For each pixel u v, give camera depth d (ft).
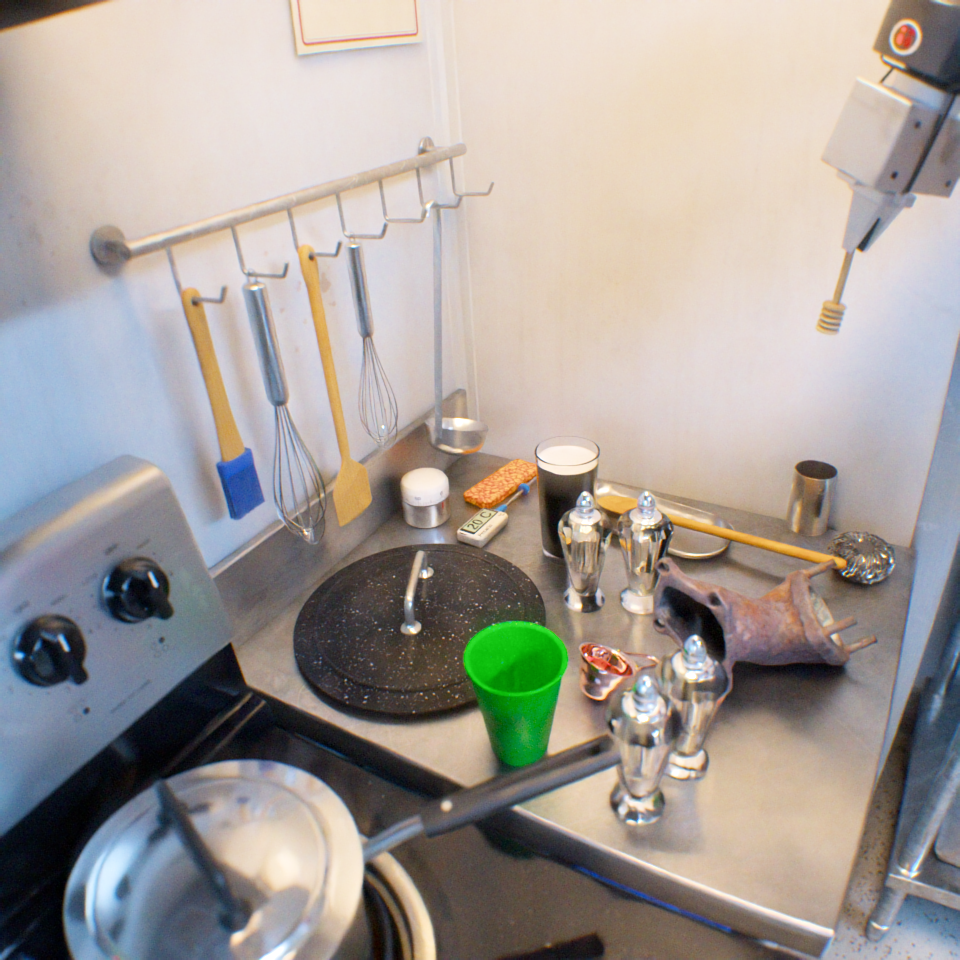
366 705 2.372
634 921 1.768
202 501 2.479
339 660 2.515
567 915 1.797
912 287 2.555
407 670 2.437
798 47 2.385
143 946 1.359
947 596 4.996
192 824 1.435
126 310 2.099
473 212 3.292
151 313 2.170
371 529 3.228
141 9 1.900
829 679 2.374
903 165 1.801
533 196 3.119
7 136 1.693
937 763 4.517
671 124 2.721
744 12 2.416
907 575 2.769
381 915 1.777
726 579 2.829
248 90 2.283
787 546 2.814
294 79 2.428
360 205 2.833
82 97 1.834
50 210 1.844
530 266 3.271
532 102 2.941
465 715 2.356
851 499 3.022
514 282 3.346
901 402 2.753
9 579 1.692
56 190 1.844
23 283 1.829
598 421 3.454
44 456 1.980
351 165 2.747
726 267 2.859
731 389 3.069
